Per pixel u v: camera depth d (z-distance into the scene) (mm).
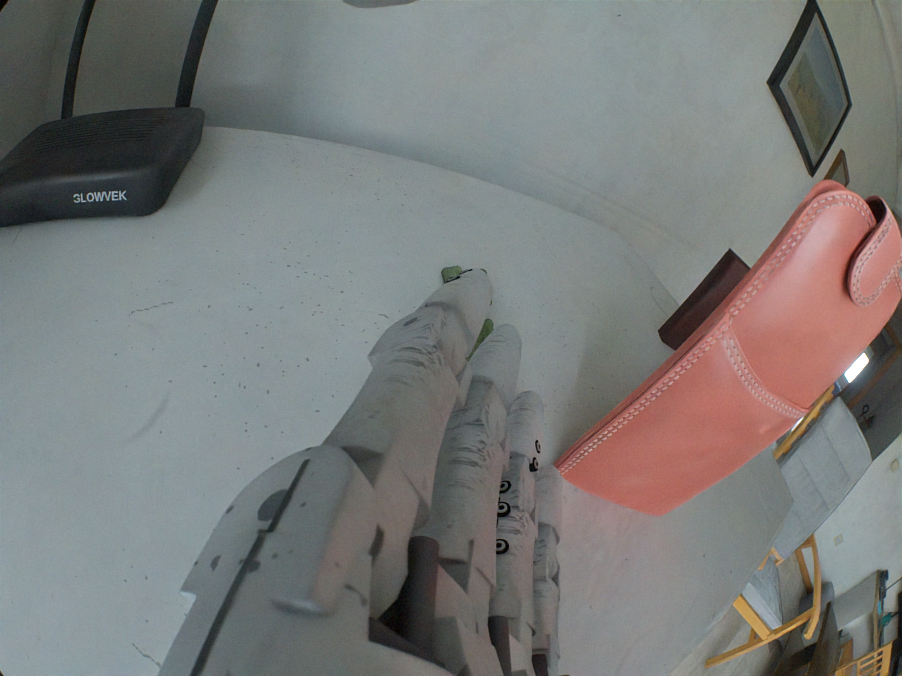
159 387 105
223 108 335
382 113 421
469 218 303
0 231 75
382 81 385
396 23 326
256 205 198
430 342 58
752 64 409
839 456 944
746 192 700
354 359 156
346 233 216
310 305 165
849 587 1044
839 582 1169
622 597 125
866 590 782
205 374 119
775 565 1030
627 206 659
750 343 95
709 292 271
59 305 93
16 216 80
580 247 377
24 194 77
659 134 537
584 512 151
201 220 169
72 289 101
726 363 100
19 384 63
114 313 110
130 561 63
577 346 240
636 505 155
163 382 107
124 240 133
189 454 97
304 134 408
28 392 65
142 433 91
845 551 1249
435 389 53
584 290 305
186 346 121
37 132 92
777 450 1148
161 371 109
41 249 96
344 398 142
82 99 200
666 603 128
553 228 379
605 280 345
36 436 60
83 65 162
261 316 148
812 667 497
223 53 277
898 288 59
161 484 85
